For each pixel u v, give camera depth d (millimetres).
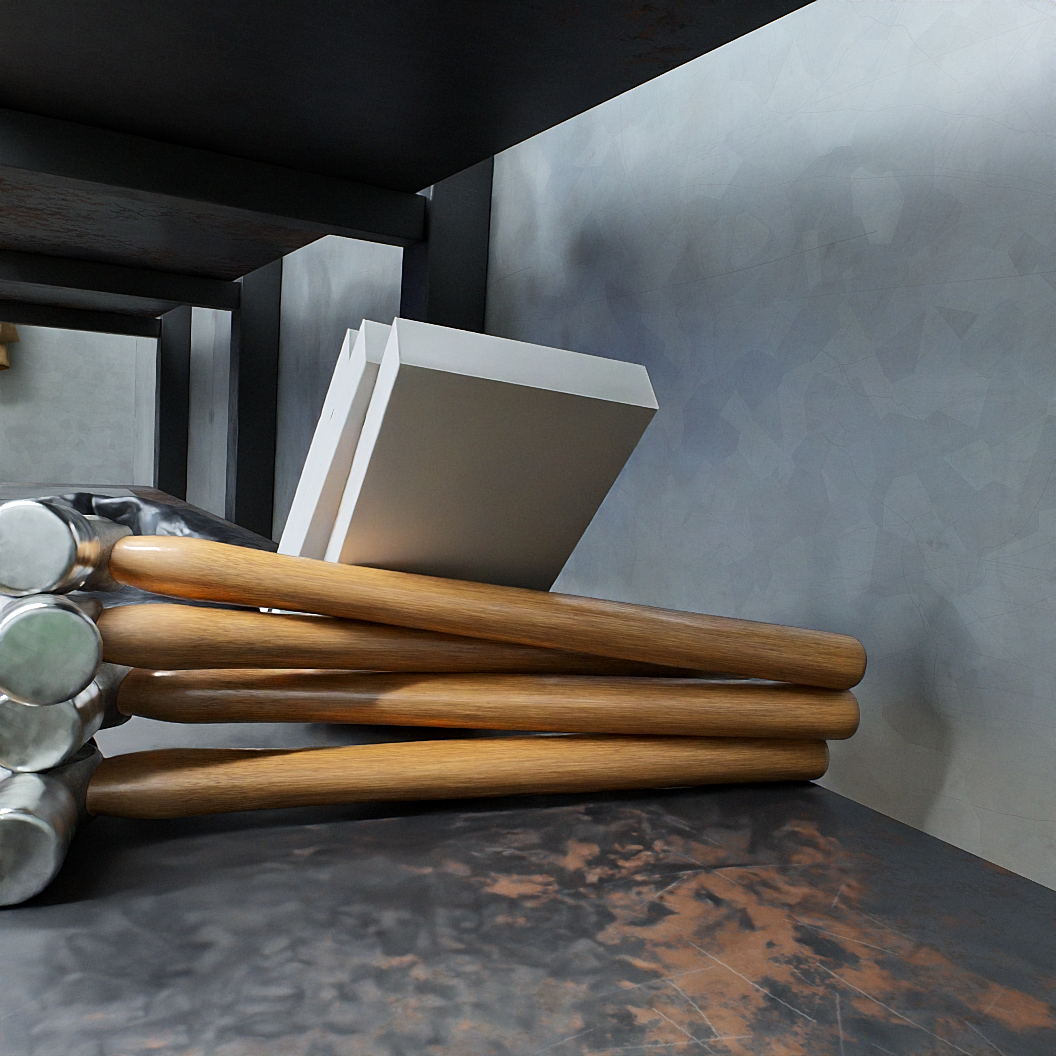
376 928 273
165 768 323
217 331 1751
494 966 257
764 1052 227
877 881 324
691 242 597
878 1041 234
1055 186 396
